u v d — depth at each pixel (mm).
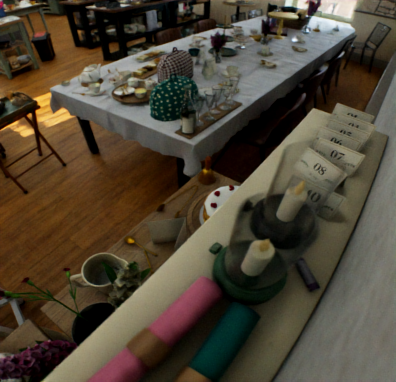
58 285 1570
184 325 259
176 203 967
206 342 251
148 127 1498
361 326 164
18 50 3963
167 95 1412
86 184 2173
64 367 252
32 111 1784
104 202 2041
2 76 3891
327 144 457
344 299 232
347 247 355
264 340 275
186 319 262
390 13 3593
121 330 283
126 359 232
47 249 1746
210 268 339
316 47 2644
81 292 733
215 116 1548
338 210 403
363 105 3182
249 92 1798
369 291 191
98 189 2134
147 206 2017
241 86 1864
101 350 266
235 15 5082
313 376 175
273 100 2037
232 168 2307
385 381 106
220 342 244
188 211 923
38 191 2117
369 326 154
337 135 476
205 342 252
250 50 2454
